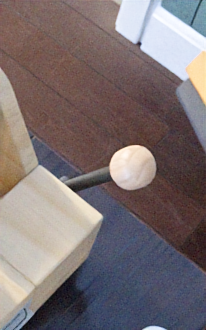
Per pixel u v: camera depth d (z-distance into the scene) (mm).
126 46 1825
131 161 354
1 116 376
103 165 1604
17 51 1738
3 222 378
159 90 1764
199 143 1698
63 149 1605
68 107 1674
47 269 369
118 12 1890
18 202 387
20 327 366
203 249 1537
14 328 365
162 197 1590
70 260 393
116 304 423
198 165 1661
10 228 377
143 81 1770
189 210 1586
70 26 1823
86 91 1713
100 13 1874
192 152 1678
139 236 452
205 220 1580
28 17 1811
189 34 1697
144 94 1746
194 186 1625
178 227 1555
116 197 1564
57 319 409
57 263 372
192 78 55
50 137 1616
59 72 1728
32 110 1647
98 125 1665
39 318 407
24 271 365
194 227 1564
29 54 1741
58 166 468
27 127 1617
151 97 1746
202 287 441
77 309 415
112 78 1753
